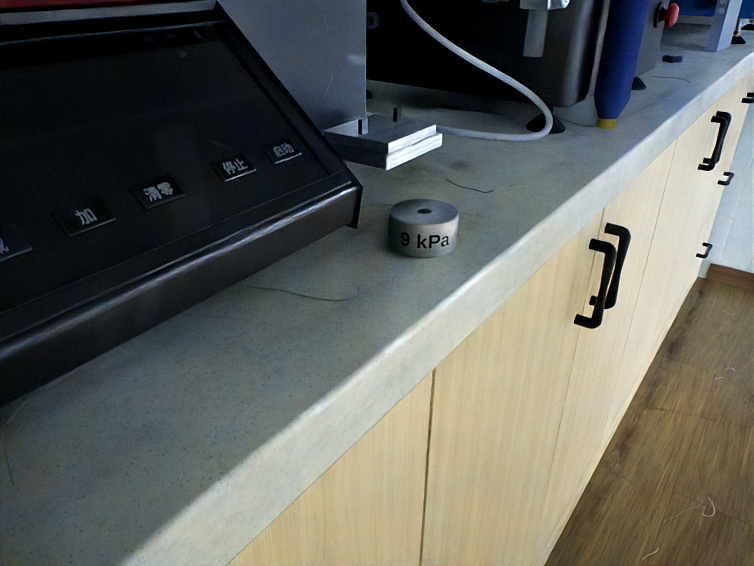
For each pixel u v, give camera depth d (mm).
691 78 1083
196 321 349
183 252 261
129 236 252
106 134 270
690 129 1135
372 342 332
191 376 303
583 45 697
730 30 1435
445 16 761
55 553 213
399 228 418
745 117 2054
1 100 249
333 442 305
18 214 230
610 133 735
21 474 245
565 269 681
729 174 1965
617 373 1278
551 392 805
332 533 391
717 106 1361
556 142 696
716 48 1380
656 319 1594
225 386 297
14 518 226
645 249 1107
